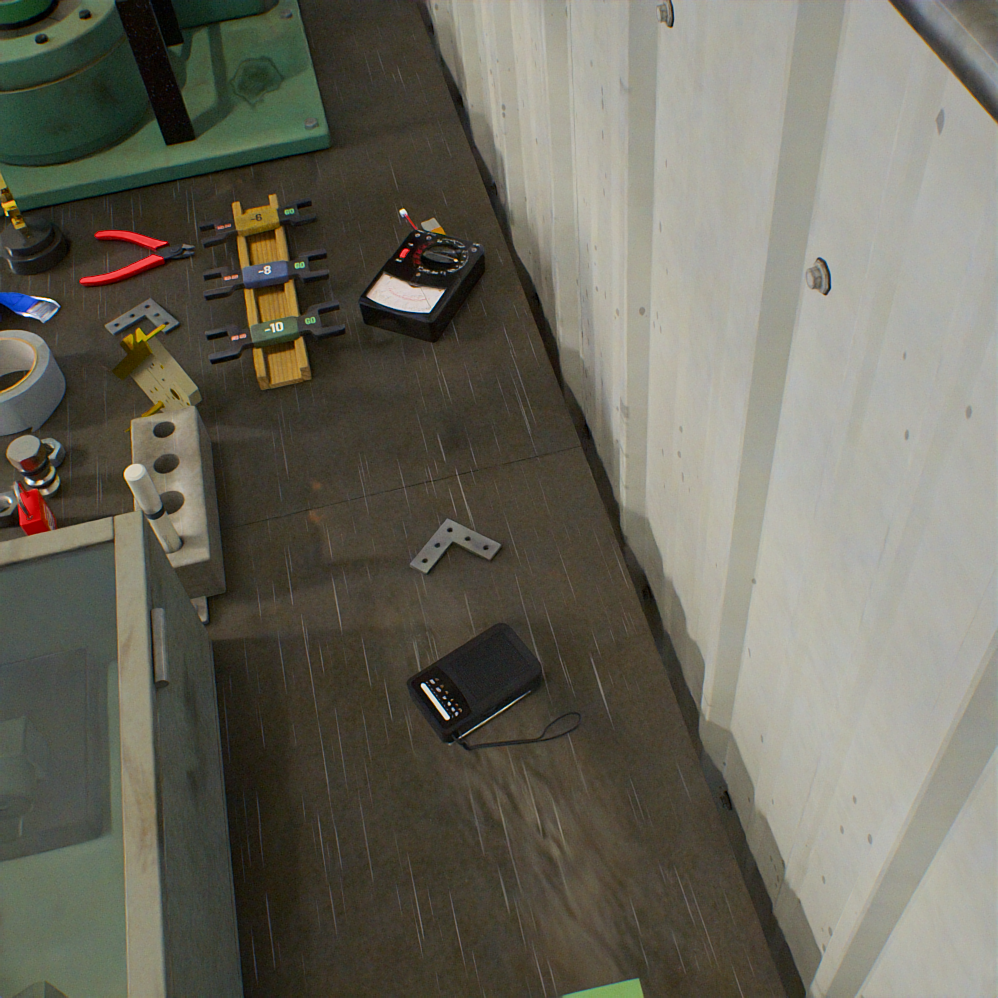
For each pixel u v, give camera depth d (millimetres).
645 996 805
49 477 1112
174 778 774
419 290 1232
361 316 1258
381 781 919
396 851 883
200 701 908
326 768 930
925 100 413
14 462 1084
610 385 1113
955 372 436
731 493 717
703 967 813
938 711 486
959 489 462
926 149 425
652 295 871
